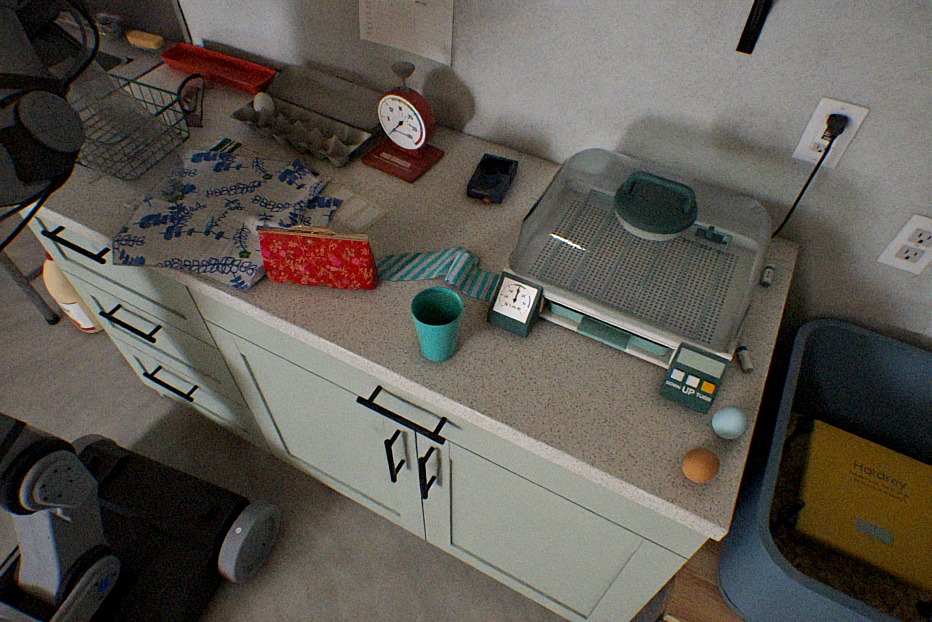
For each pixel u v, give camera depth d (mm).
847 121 944
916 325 1138
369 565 1616
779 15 897
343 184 1213
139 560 1450
